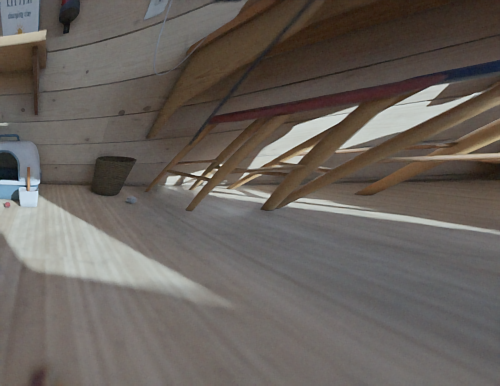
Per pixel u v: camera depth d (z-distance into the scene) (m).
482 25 0.825
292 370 0.365
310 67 0.858
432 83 0.620
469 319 0.486
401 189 0.979
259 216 0.795
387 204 0.869
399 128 0.956
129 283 0.475
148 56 0.847
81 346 0.349
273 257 0.589
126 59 0.857
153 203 0.927
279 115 0.672
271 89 0.890
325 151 0.725
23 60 0.800
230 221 0.760
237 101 0.912
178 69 0.863
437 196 0.916
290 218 0.781
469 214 0.805
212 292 0.469
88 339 0.359
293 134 0.973
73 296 0.438
